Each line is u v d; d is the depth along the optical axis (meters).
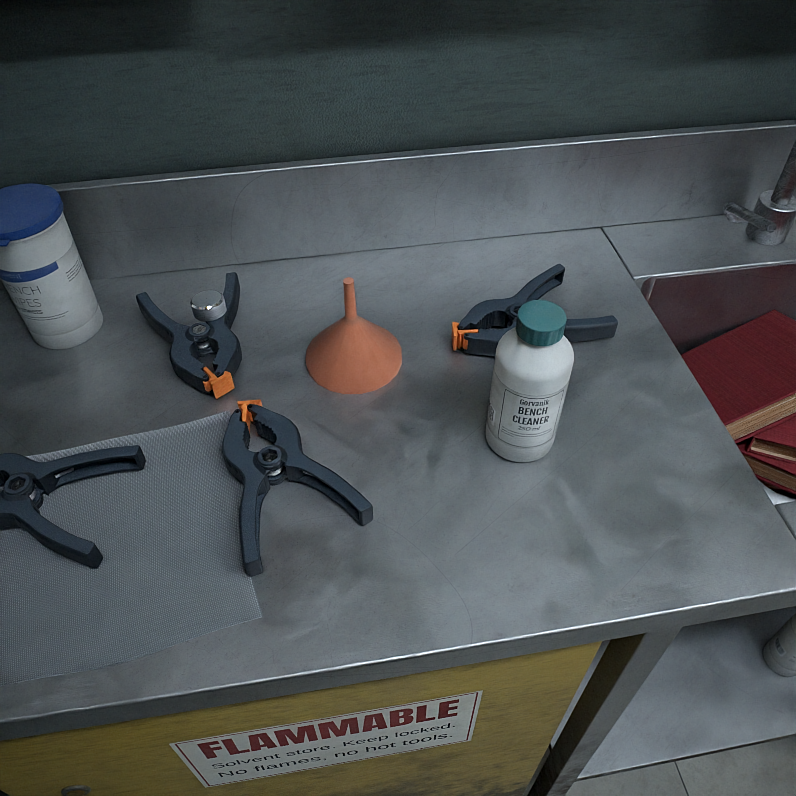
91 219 0.765
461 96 0.755
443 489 0.619
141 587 0.555
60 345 0.738
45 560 0.571
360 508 0.574
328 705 0.639
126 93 0.694
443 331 0.758
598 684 0.760
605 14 0.715
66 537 0.555
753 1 0.729
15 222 0.639
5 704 0.494
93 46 0.657
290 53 0.693
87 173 0.748
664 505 0.606
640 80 0.775
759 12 0.739
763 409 0.748
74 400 0.693
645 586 0.555
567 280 0.817
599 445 0.651
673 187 0.863
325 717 0.661
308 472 0.601
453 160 0.787
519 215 0.856
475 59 0.728
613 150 0.811
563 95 0.773
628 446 0.650
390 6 0.676
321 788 0.841
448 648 0.522
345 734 0.706
